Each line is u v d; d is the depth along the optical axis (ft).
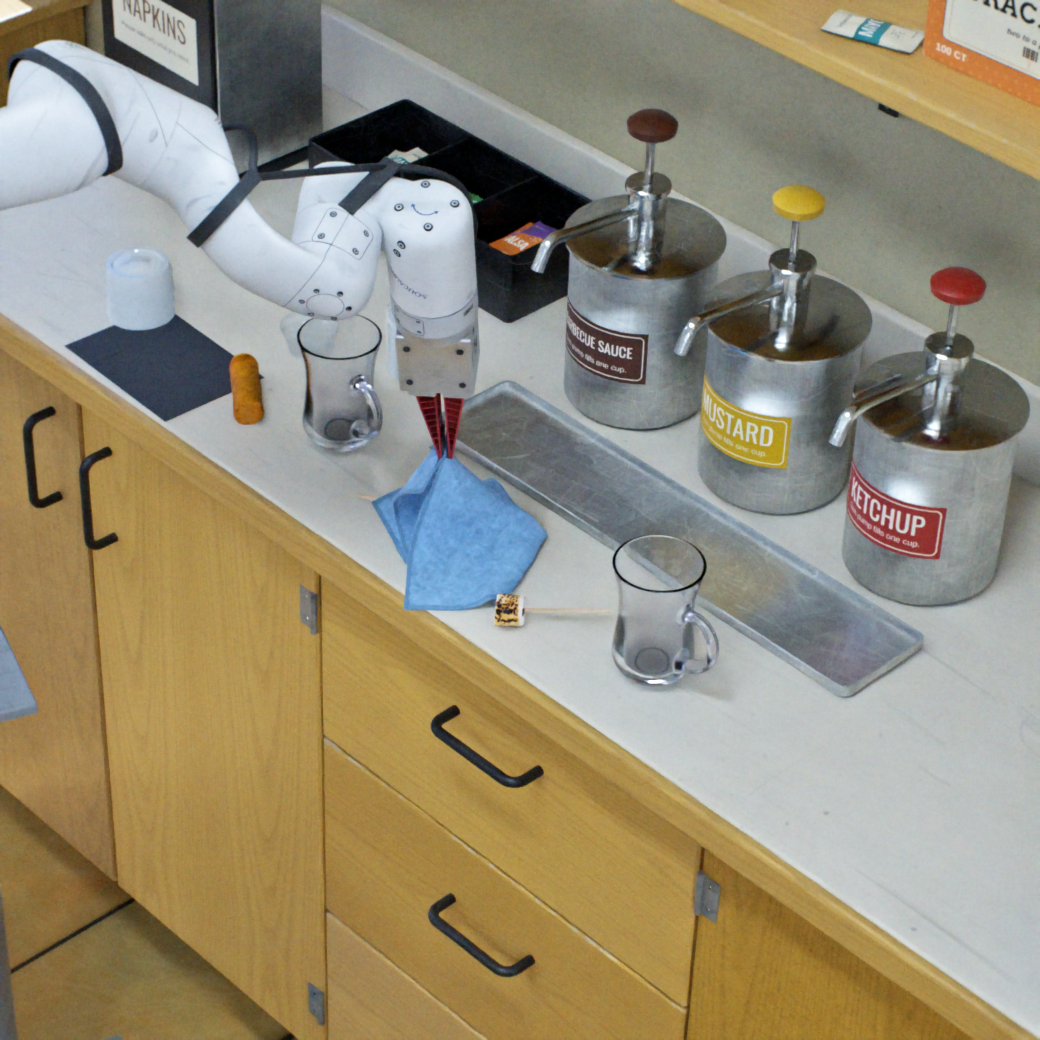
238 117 10.508
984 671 8.591
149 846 11.031
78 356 9.769
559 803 8.777
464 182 10.612
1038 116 7.957
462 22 10.645
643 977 8.856
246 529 9.495
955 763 8.256
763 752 8.268
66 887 11.896
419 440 9.446
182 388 9.637
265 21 10.378
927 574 8.736
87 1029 11.271
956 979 7.580
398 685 9.190
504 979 9.458
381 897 9.845
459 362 8.262
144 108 7.561
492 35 10.548
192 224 7.713
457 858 9.362
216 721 10.206
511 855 9.107
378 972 10.083
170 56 10.461
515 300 9.969
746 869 8.001
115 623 10.473
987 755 8.289
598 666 8.552
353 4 11.092
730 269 10.013
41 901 11.826
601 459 9.371
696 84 9.847
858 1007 8.072
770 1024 8.428
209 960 11.054
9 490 10.665
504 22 10.467
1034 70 7.954
